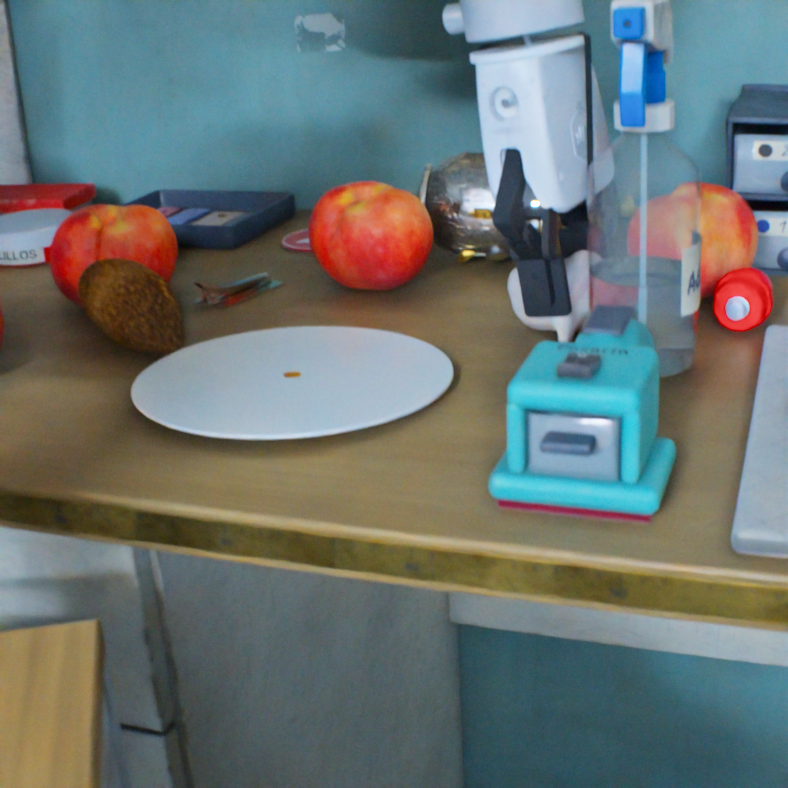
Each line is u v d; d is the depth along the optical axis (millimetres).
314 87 1170
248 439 711
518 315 843
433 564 597
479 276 976
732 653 1205
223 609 806
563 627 1260
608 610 575
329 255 932
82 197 1212
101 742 479
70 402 780
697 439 675
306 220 1175
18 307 976
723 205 858
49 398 789
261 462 682
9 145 1300
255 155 1218
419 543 596
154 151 1255
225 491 651
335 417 711
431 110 1140
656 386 616
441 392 743
